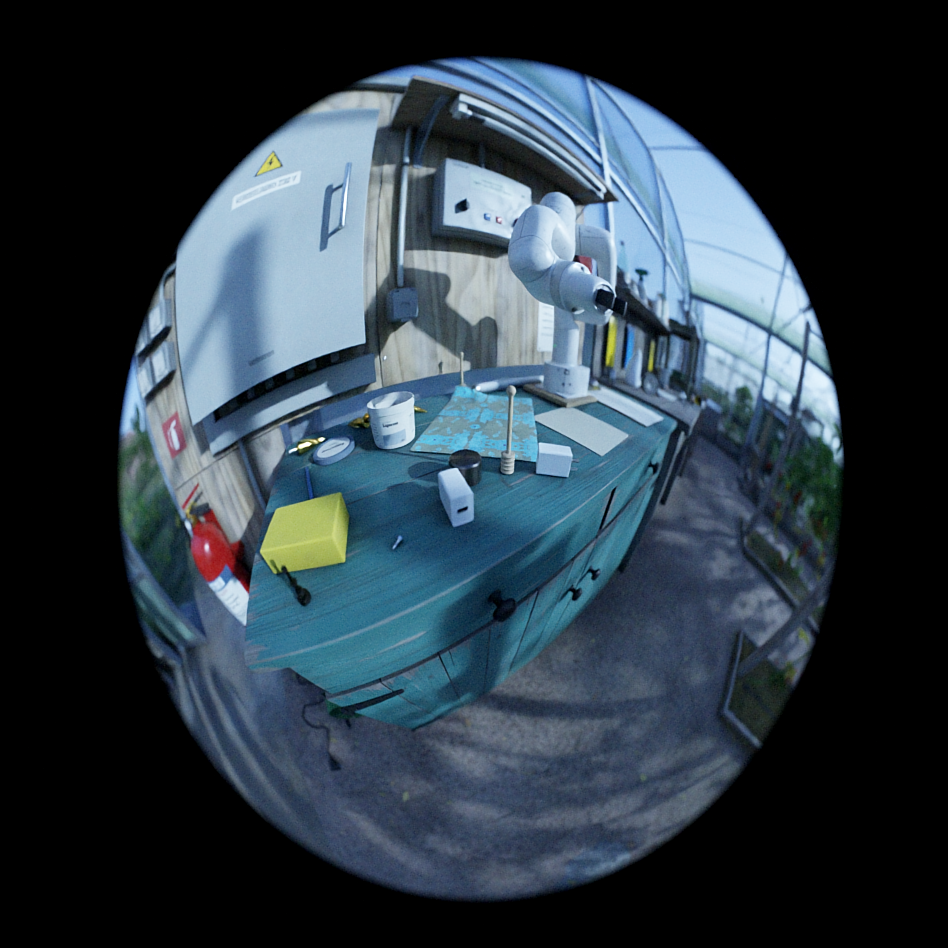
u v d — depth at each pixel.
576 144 0.373
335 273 0.252
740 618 0.600
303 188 0.105
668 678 0.594
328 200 0.155
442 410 0.537
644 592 1.027
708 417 2.984
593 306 0.225
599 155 0.418
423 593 0.190
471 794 0.371
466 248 0.478
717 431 2.855
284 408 0.381
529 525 0.256
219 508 0.331
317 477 0.327
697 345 1.274
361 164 0.136
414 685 0.292
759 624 0.455
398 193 0.294
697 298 2.129
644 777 0.257
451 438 0.419
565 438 0.432
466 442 0.406
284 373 0.372
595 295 0.215
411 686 0.288
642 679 0.648
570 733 0.549
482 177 0.303
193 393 0.136
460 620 0.261
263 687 0.464
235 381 0.208
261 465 0.408
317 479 0.323
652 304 0.877
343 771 0.338
